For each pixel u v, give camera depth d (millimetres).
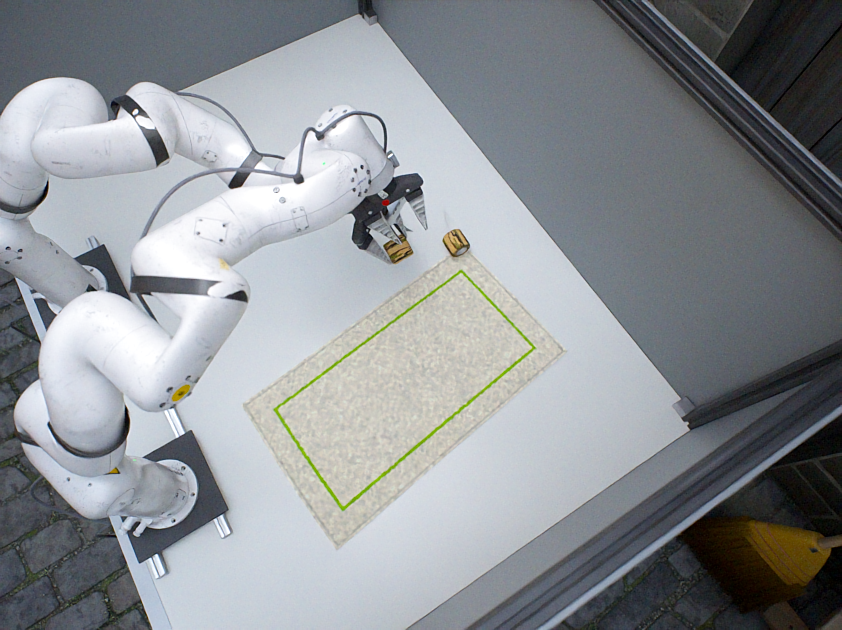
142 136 832
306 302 1309
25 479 1872
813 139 1329
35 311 1299
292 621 1063
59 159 831
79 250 1356
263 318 1293
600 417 1213
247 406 1212
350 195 795
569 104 1068
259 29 1524
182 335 645
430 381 1236
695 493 563
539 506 1144
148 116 834
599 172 1090
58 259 1133
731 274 923
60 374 677
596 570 530
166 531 1096
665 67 796
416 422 1202
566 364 1258
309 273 1338
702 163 862
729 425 930
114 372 666
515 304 1308
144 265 663
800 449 1843
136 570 1097
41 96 885
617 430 1203
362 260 1352
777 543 1512
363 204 977
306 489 1149
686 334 1103
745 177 808
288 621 1063
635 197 1035
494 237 1378
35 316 1294
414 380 1237
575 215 1237
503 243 1372
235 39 1510
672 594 1762
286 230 762
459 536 1121
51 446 763
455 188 1431
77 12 1249
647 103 899
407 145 1481
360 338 1273
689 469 584
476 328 1284
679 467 849
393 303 1306
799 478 1771
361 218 991
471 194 1425
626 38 872
